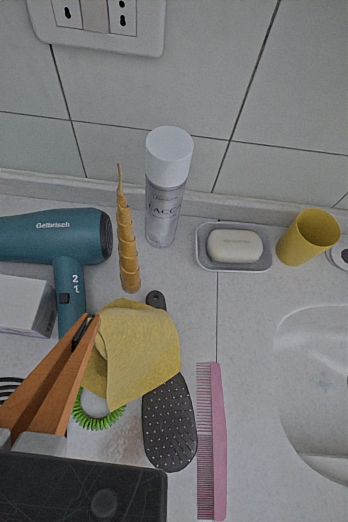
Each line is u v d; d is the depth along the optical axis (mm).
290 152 368
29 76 304
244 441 366
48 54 282
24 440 92
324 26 242
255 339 421
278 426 377
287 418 480
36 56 284
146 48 261
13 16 254
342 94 293
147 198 364
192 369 397
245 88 296
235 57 270
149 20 241
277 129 338
